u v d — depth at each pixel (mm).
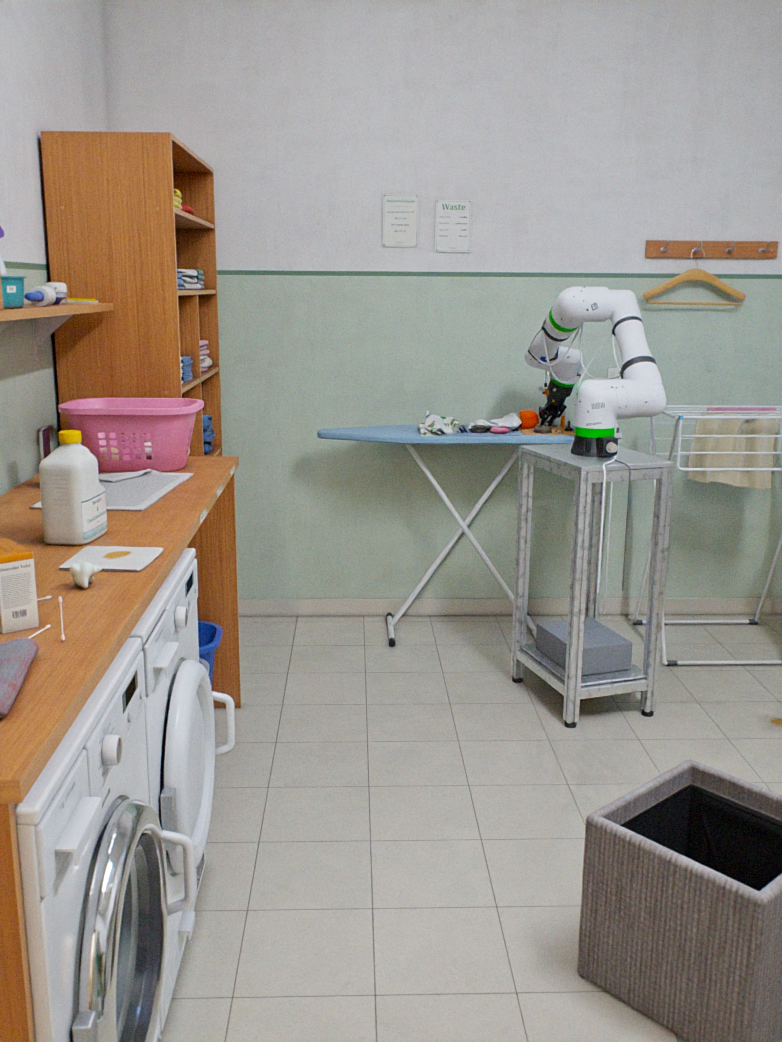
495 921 2342
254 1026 2004
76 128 3530
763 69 4034
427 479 4380
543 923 2336
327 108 4015
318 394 4279
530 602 4519
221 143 4033
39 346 3111
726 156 4108
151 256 3169
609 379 3369
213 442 4280
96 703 1476
